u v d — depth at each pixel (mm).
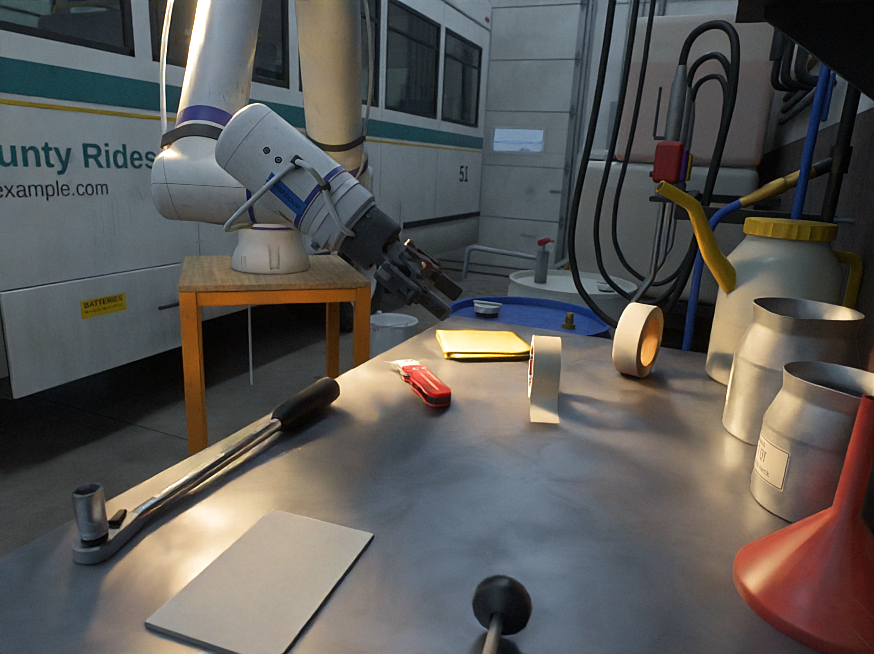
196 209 870
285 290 1436
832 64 842
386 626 421
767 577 457
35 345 2174
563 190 7003
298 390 3248
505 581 407
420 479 618
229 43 947
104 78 2281
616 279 2377
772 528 564
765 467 594
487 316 1741
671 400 870
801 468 560
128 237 2479
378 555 496
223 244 2978
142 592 442
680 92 1375
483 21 5615
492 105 7115
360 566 482
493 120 7149
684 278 1428
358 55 1280
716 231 2408
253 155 744
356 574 472
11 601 426
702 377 976
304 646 400
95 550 466
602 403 845
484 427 749
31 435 2599
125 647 392
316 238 773
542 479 631
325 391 758
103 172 2335
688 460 690
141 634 403
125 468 2371
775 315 690
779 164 2370
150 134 2503
